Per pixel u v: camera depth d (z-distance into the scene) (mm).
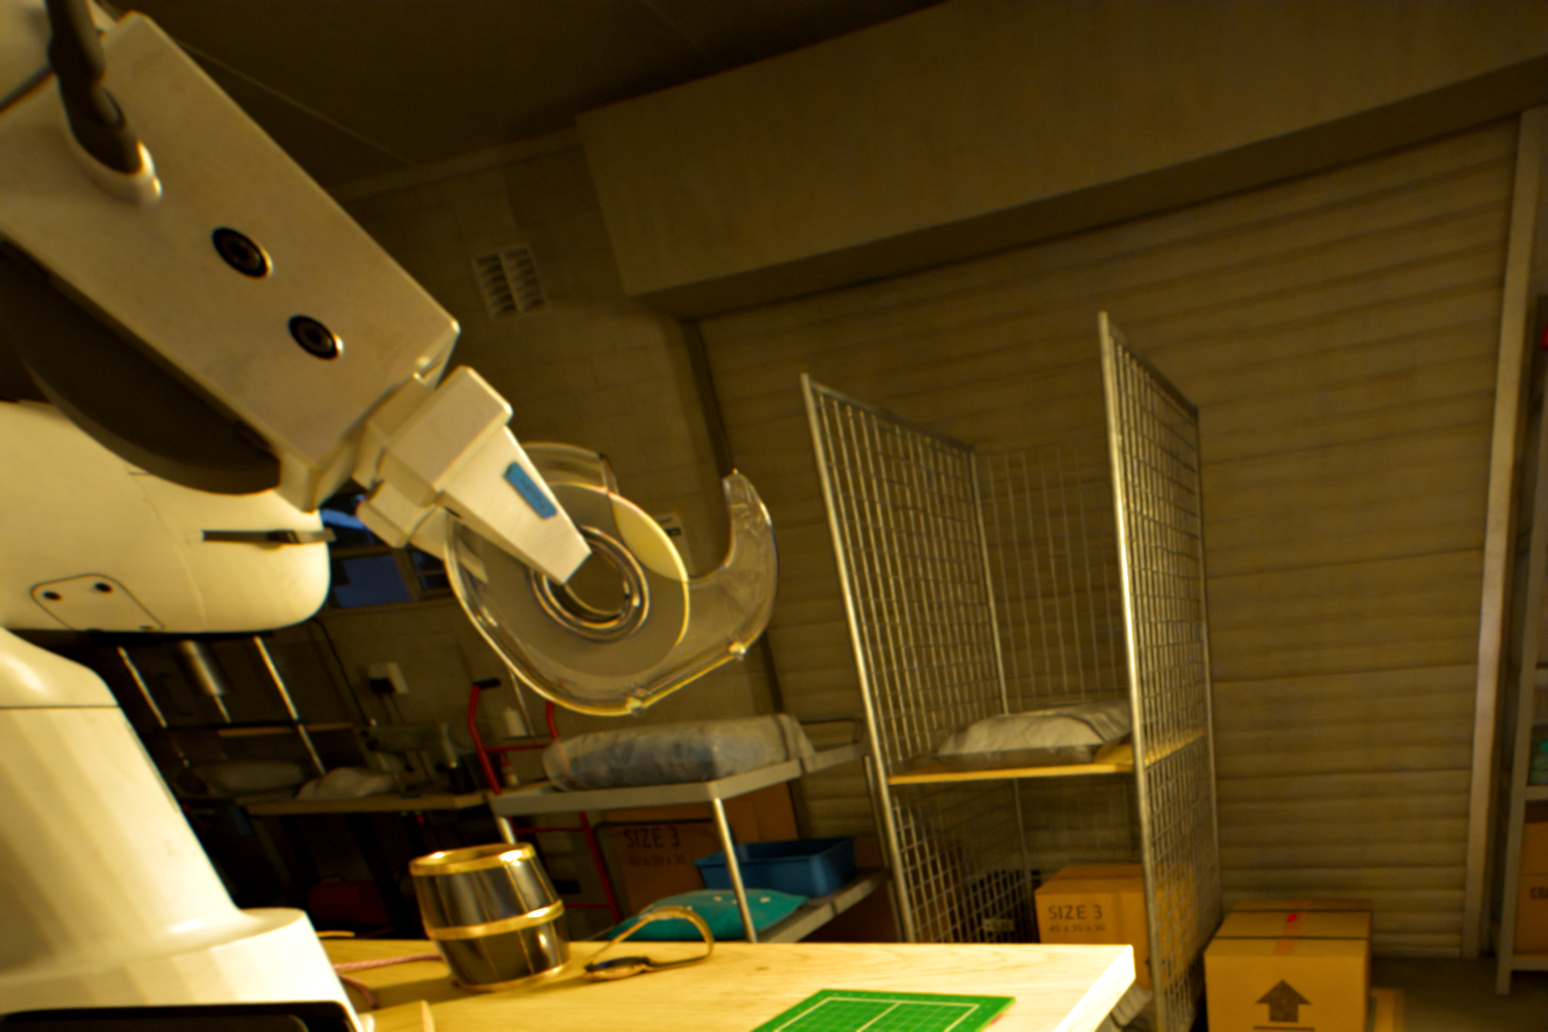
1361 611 2709
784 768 2089
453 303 3138
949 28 2234
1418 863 2947
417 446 231
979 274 2651
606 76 2599
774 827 3551
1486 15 1981
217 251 216
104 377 219
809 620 3205
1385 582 2661
